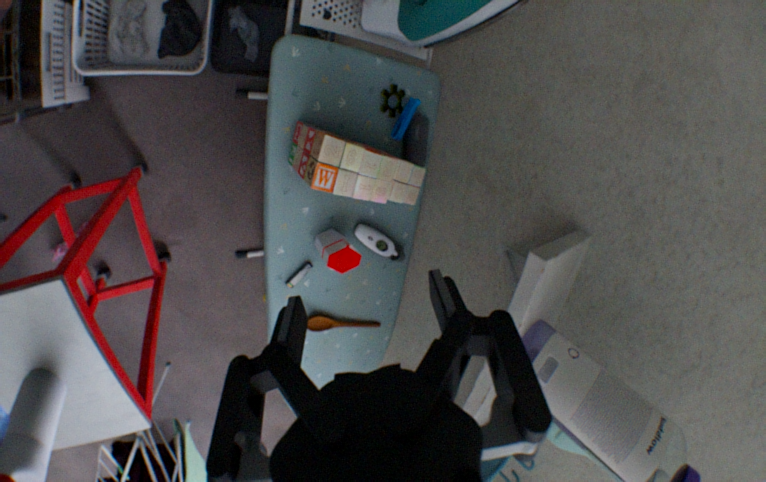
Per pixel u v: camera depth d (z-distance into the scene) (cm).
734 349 15.7
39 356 30.2
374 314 66.6
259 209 128.7
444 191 59.5
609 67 28.8
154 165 95.9
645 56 24.3
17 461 16.6
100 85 73.9
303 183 45.4
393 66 46.6
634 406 17.3
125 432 44.9
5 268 63.9
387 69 46.2
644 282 26.7
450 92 55.8
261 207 128.9
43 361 30.8
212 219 117.4
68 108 68.2
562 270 28.6
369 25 42.0
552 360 24.3
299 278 50.3
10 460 15.7
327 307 57.6
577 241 29.8
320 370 63.6
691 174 21.2
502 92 45.0
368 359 72.3
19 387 27.7
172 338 122.6
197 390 140.5
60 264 34.1
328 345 61.9
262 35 102.1
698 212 20.6
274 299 49.9
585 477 30.5
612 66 28.4
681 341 21.8
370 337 69.1
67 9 47.7
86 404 37.9
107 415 41.3
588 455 23.6
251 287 139.8
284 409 186.7
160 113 91.1
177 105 93.9
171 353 124.5
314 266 52.3
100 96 75.2
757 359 12.9
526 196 42.8
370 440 8.6
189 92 94.9
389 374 11.0
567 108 35.3
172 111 93.5
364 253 57.9
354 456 8.2
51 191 72.3
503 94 44.9
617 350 29.4
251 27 96.5
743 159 15.5
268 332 52.7
